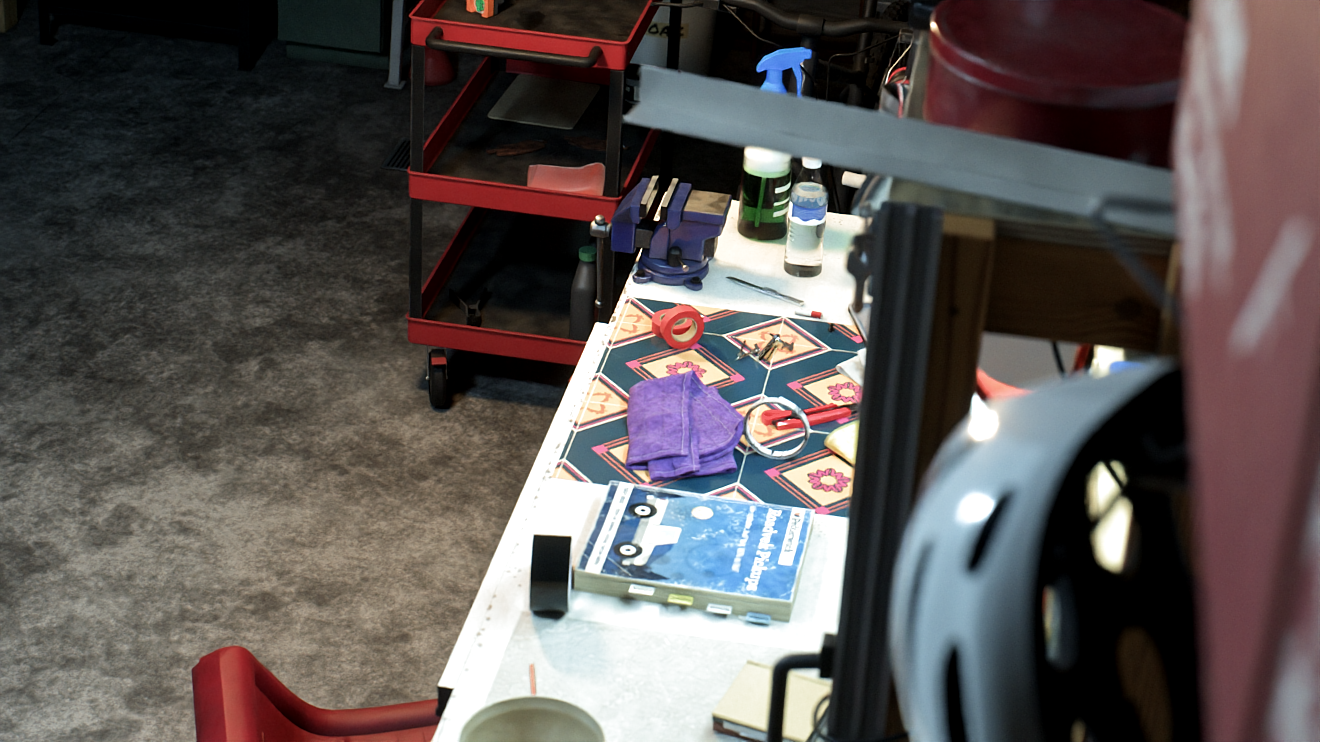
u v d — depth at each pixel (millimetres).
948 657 905
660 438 3080
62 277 5167
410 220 4659
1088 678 1048
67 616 3993
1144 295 1802
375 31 6382
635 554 2816
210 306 5121
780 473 3081
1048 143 1850
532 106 5116
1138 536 1048
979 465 928
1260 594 555
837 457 3134
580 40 4476
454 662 2619
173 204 5577
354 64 6512
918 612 918
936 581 910
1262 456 585
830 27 4393
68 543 4203
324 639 4029
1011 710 876
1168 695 1052
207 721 2901
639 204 3523
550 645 2667
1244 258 679
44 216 5440
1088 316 1812
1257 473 590
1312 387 516
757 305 3528
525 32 4475
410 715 3192
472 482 4567
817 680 2603
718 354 3371
